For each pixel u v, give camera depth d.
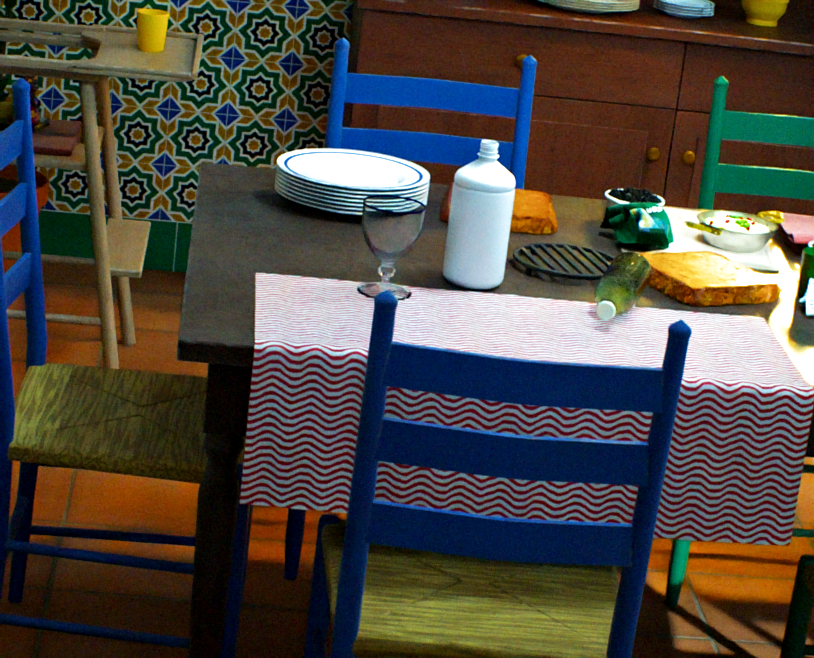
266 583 4.095
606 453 2.797
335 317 3.207
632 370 2.750
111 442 3.461
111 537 3.872
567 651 2.937
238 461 3.446
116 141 5.748
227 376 3.109
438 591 3.072
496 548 2.839
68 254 5.835
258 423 3.078
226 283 3.309
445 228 3.738
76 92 5.700
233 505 3.184
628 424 3.112
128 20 5.648
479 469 2.790
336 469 3.107
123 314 5.233
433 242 3.648
